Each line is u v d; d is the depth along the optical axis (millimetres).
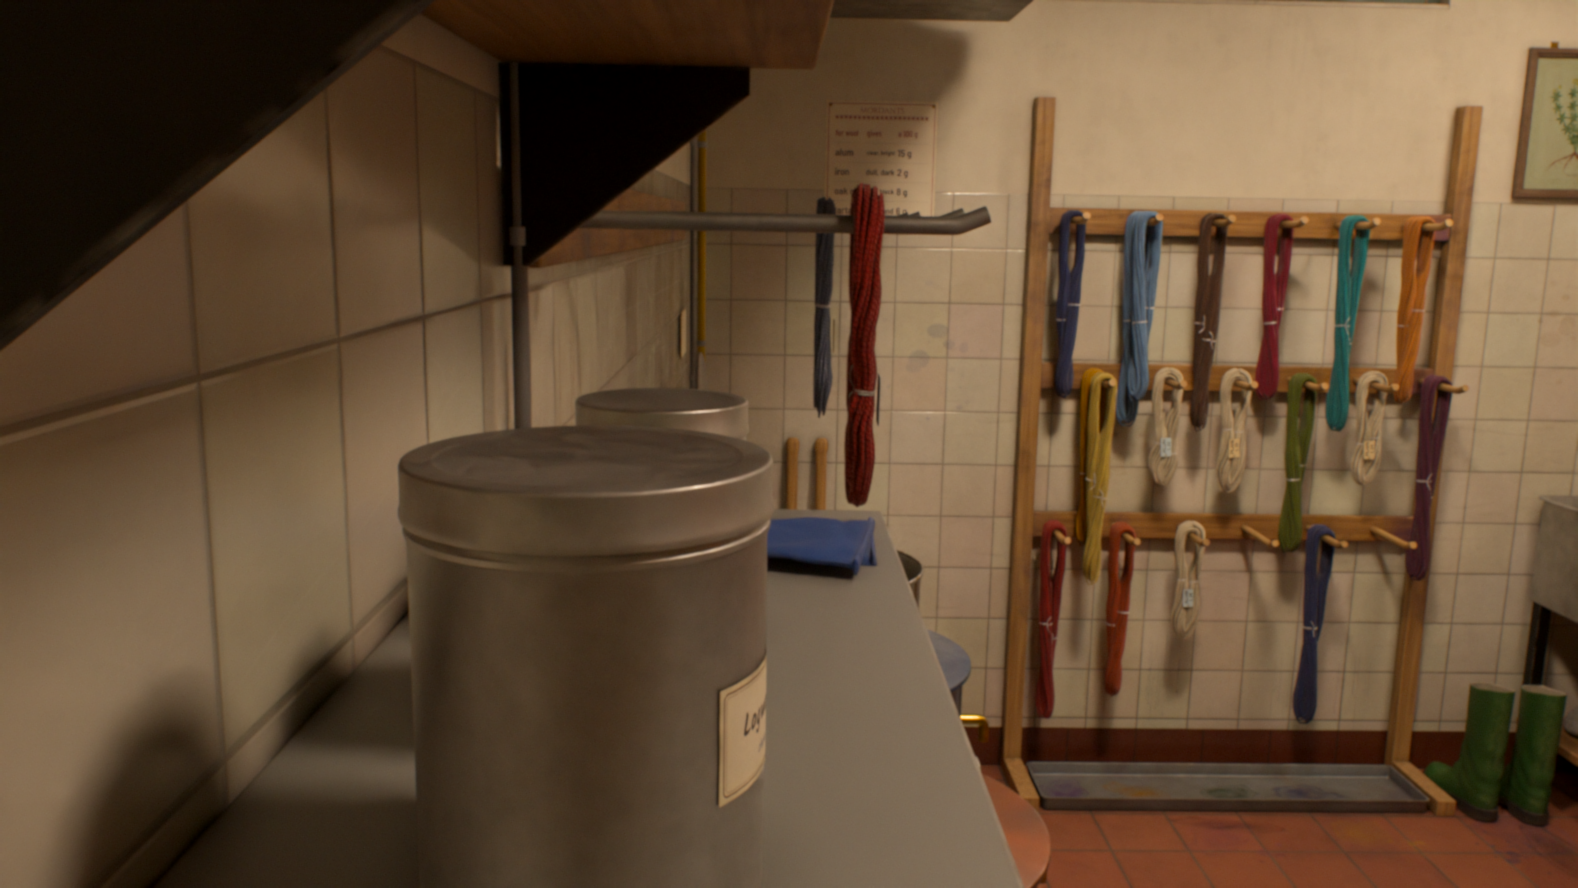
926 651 665
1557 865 3124
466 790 370
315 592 576
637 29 764
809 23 729
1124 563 3413
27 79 279
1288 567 3554
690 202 3064
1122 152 3335
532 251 957
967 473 3486
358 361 632
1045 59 3287
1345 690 3625
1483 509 3534
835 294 3388
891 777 512
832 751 537
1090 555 3315
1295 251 3391
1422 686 3627
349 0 277
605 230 1400
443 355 796
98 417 388
